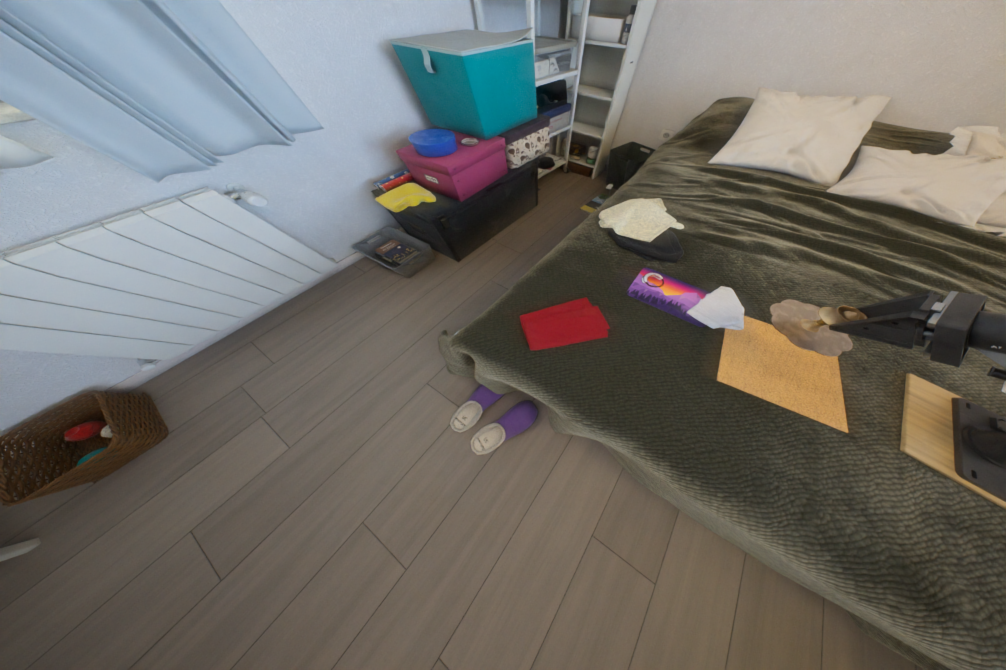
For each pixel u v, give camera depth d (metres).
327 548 0.712
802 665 0.609
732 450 0.444
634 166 1.634
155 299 0.780
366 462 0.837
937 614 0.332
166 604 0.644
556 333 0.572
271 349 1.071
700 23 1.164
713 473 0.419
